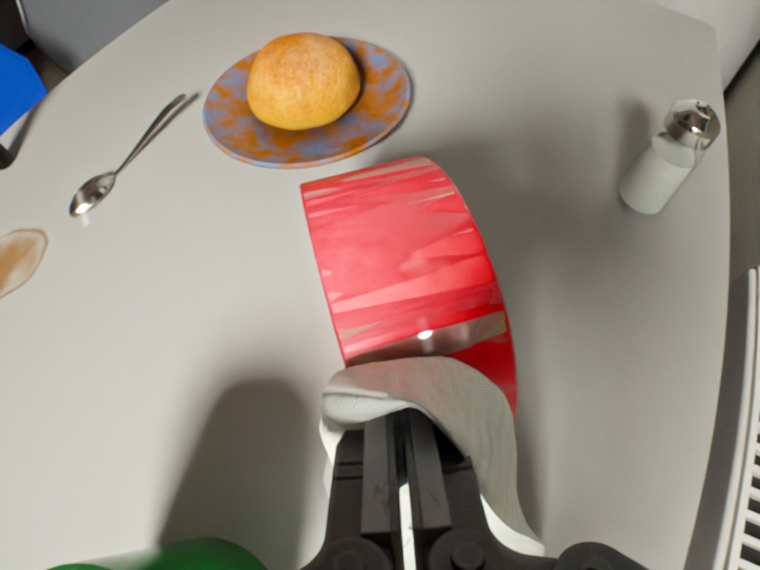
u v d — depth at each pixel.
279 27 0.396
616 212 0.269
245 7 0.423
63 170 0.306
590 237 0.260
